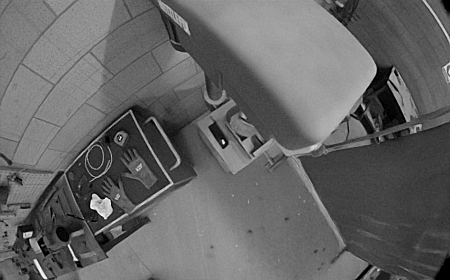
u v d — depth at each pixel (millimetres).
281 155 1707
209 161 1700
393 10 608
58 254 613
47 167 614
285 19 155
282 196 1614
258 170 1677
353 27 1380
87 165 725
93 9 282
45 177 619
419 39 476
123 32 444
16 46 127
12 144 290
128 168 713
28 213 618
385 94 1492
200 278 1403
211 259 1466
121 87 682
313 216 1550
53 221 696
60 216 707
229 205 1603
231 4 160
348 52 148
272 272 1406
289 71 138
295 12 160
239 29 150
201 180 1660
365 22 1143
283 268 1413
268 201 1606
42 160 543
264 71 145
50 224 686
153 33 542
